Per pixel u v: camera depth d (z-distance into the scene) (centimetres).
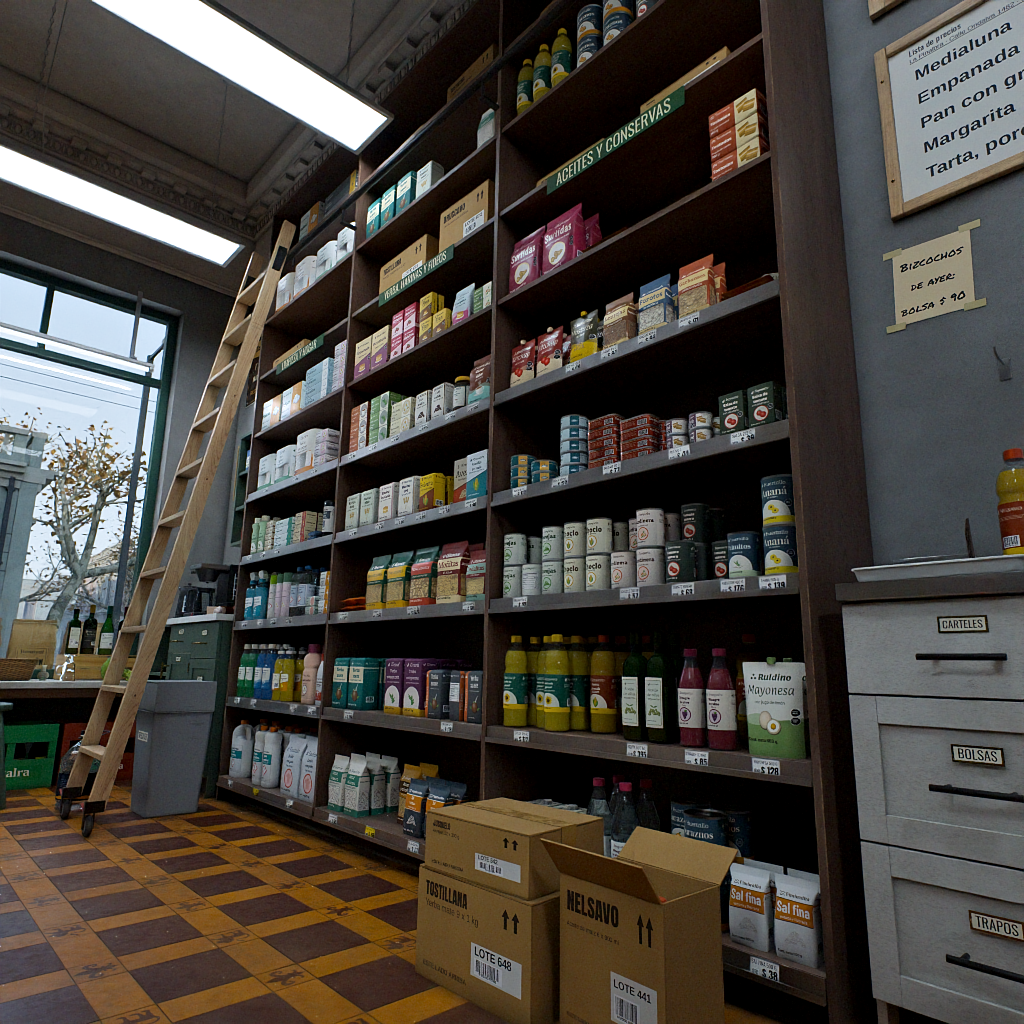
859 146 188.5
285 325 397.8
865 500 171.4
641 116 199.8
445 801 222.6
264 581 356.2
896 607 132.3
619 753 171.9
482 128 264.6
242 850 253.7
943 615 126.3
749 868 147.9
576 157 227.5
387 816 260.0
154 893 205.4
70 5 383.4
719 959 126.6
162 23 266.8
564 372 207.4
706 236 197.6
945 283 167.0
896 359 172.9
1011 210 159.2
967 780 120.5
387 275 314.8
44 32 400.2
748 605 190.4
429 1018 135.7
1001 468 152.9
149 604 452.1
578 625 234.6
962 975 116.9
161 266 486.0
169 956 161.9
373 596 271.0
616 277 219.2
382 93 403.7
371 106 303.8
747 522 194.4
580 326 210.5
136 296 474.3
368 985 149.1
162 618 298.0
